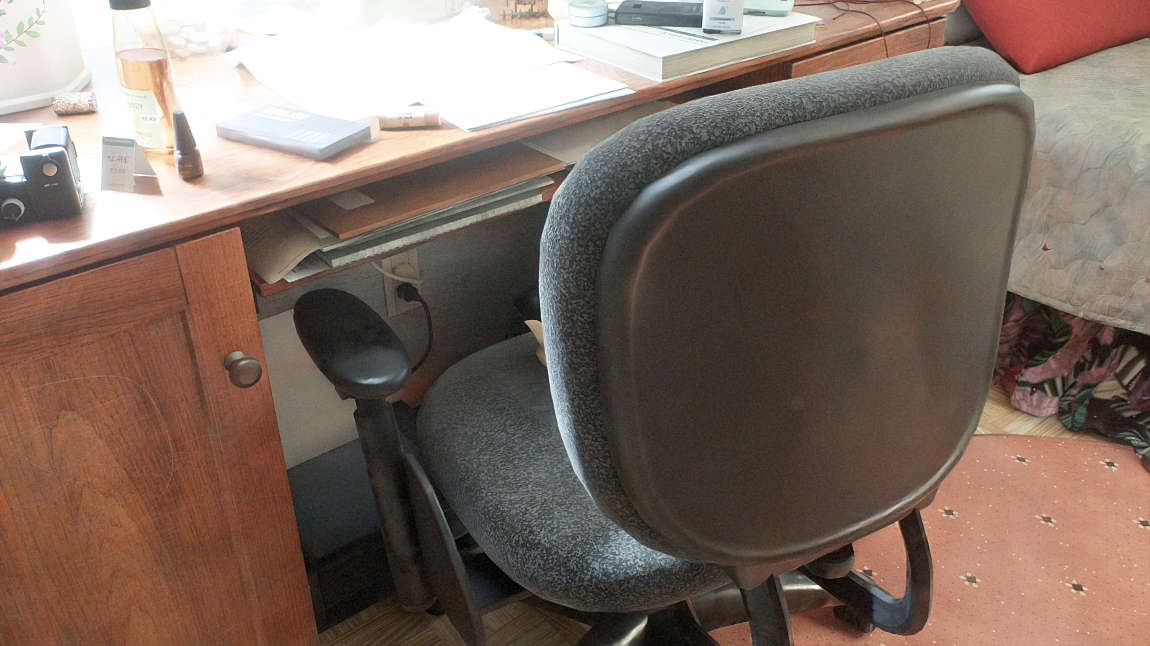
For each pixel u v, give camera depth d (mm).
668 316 732
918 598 956
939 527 1610
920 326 838
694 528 816
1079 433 1826
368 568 1452
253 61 1248
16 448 897
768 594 872
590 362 759
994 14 1996
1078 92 1884
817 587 1350
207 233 931
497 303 1940
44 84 1160
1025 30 1974
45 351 873
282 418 1610
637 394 758
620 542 984
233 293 965
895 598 1013
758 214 710
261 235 1067
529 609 1482
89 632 1017
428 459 1150
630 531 835
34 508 929
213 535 1067
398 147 1037
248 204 928
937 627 1434
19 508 920
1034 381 1882
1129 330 1780
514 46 1325
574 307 740
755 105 703
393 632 1449
